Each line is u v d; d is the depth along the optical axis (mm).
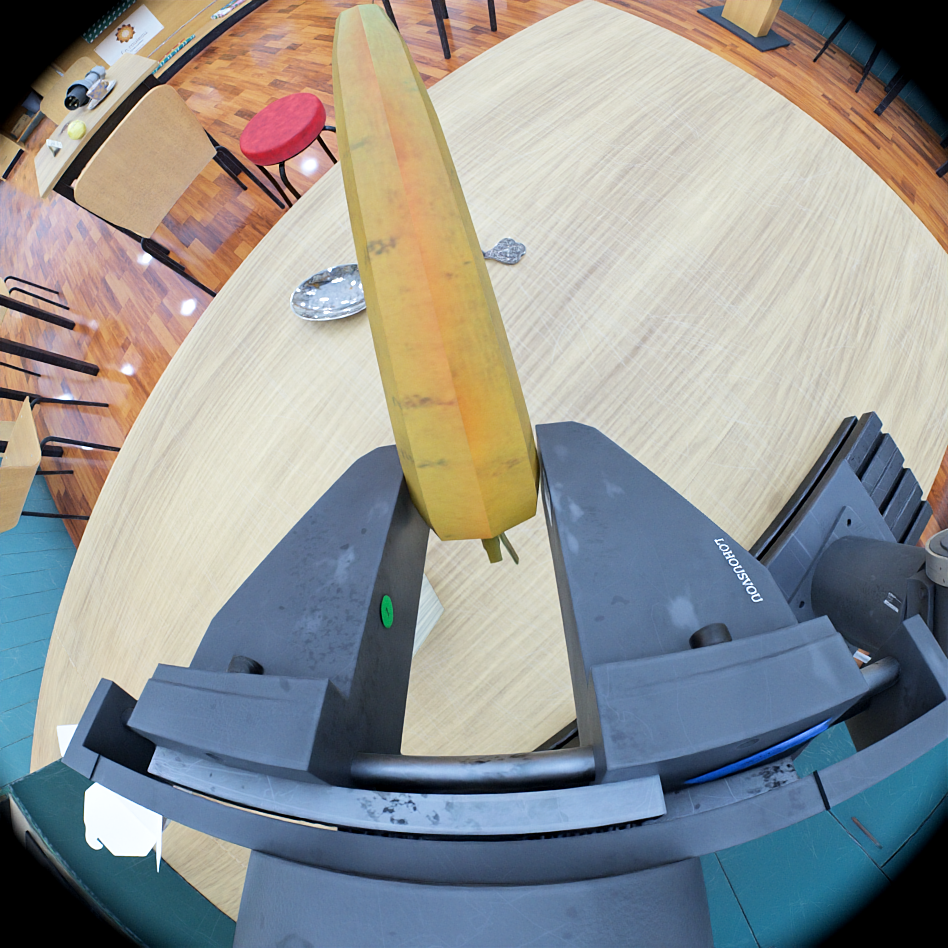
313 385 319
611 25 302
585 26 306
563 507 77
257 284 332
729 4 1030
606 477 83
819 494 226
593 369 292
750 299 278
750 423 276
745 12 1009
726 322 280
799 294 272
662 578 59
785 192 274
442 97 320
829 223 267
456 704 294
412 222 61
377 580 70
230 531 324
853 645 207
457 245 66
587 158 299
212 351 335
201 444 332
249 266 335
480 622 295
